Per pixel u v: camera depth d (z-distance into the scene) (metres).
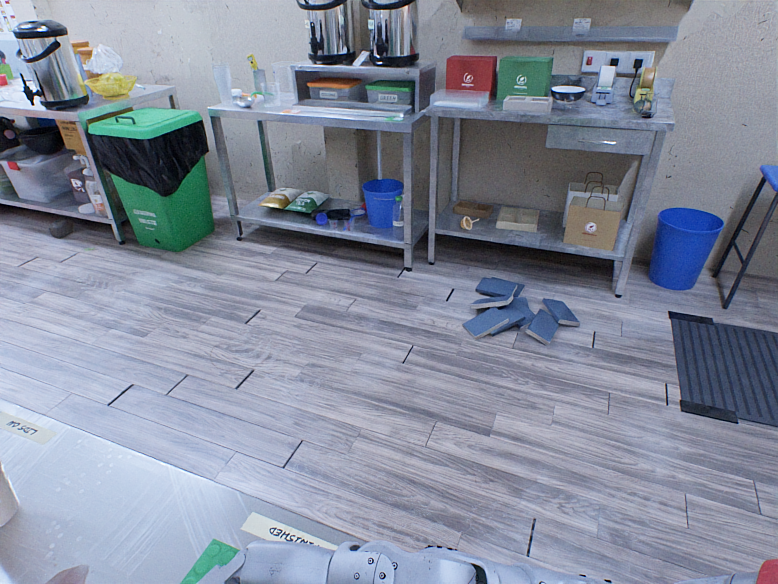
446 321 2.397
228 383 2.086
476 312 2.450
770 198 2.454
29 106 2.946
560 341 2.242
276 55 3.091
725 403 1.893
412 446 1.780
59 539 0.596
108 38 3.524
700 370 2.048
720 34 2.219
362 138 3.096
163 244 3.091
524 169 2.844
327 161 3.187
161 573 0.558
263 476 1.696
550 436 1.796
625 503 1.567
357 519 1.552
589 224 2.437
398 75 2.716
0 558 0.580
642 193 2.224
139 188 2.897
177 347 2.300
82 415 1.962
